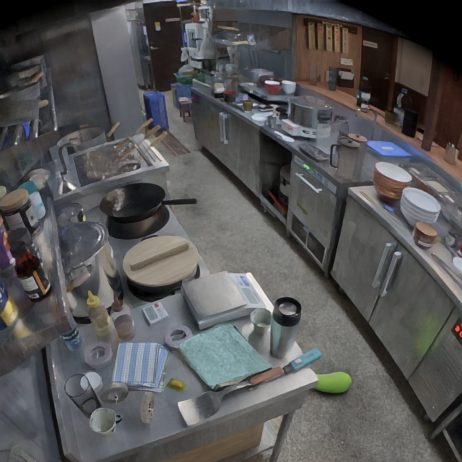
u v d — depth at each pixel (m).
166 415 1.096
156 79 4.855
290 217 2.412
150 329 1.256
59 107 2.165
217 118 2.704
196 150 3.525
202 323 1.203
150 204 1.784
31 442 0.791
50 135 0.720
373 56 2.710
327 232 2.045
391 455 1.769
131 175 1.836
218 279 1.265
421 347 1.626
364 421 1.879
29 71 1.029
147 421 1.043
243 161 2.673
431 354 1.572
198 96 2.829
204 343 1.184
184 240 1.532
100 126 2.462
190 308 1.246
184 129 3.915
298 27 1.758
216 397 1.088
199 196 2.996
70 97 2.123
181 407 1.093
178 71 4.811
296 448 1.843
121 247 1.705
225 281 1.258
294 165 2.012
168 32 4.005
